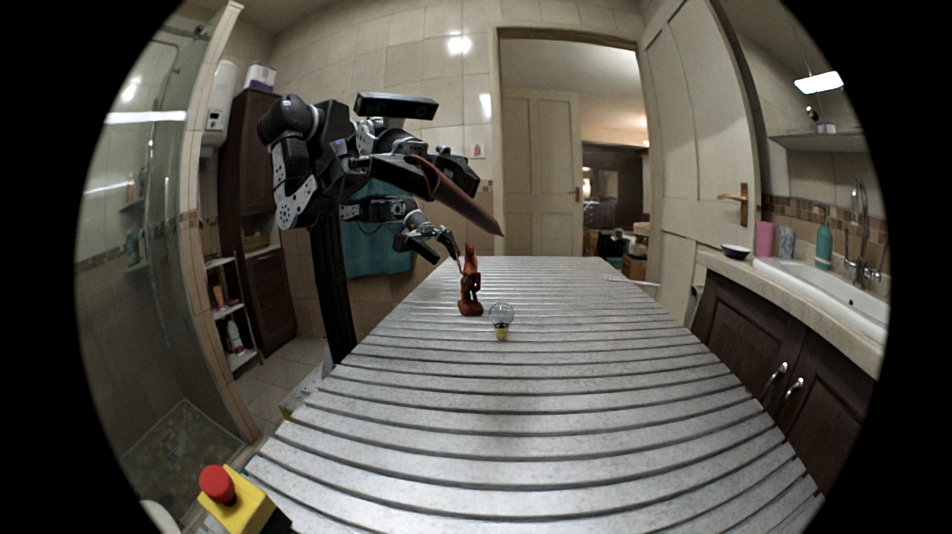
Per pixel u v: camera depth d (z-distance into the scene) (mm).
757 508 94
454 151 1574
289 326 1925
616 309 671
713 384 331
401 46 1415
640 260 3231
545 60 2941
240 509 104
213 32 365
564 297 762
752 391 347
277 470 211
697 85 789
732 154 697
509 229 2852
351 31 1383
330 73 1493
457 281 937
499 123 1515
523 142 2629
